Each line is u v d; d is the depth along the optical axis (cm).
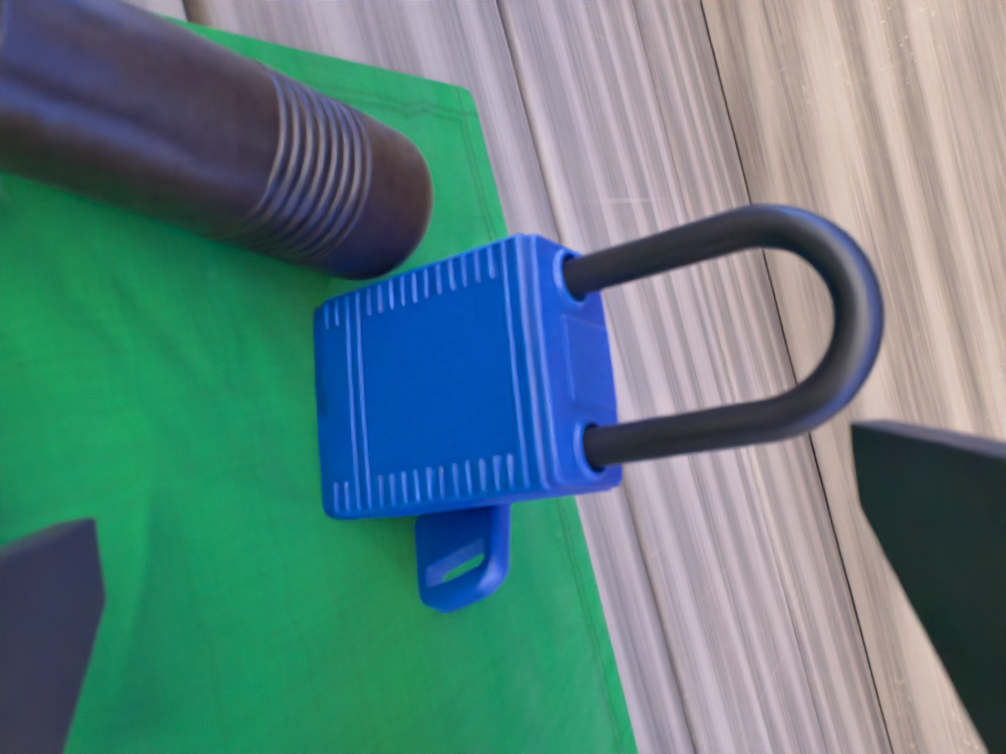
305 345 15.3
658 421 12.1
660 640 24.8
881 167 39.0
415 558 16.6
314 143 12.2
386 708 15.2
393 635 15.7
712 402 32.5
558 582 20.7
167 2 14.4
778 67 40.6
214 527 13.0
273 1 16.5
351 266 14.2
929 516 8.3
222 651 12.7
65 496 11.2
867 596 42.9
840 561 43.2
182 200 11.2
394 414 14.0
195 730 12.1
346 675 14.6
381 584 15.7
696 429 11.7
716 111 40.8
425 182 14.4
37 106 9.2
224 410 13.6
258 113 11.4
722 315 35.5
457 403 13.2
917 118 37.9
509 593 19.0
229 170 11.3
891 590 42.2
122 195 10.8
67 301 11.8
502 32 24.2
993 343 37.9
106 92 9.7
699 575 28.1
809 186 40.8
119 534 11.7
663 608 25.7
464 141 21.2
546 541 20.7
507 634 18.6
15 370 11.0
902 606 42.1
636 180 30.5
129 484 12.0
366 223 13.5
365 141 13.3
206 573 12.7
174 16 14.4
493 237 21.4
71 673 8.9
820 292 41.4
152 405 12.5
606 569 23.0
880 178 39.1
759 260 41.9
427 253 18.9
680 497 28.1
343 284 16.5
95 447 11.7
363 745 14.6
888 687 43.2
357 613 15.1
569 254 13.5
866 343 10.5
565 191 25.5
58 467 11.2
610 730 21.4
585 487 12.8
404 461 13.7
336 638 14.6
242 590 13.2
